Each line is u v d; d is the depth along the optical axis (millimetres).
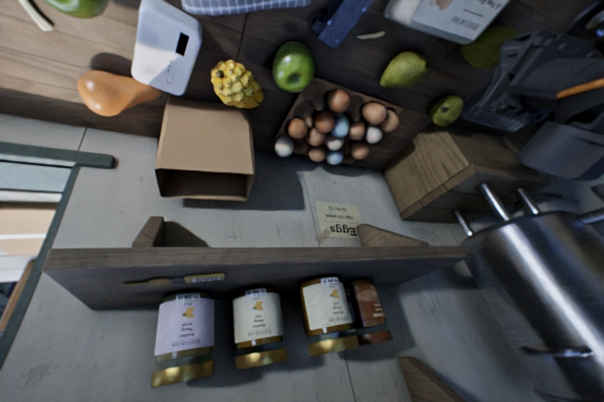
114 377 340
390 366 488
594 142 285
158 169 420
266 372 407
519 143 813
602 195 492
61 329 347
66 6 302
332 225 623
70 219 419
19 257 733
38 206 537
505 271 522
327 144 609
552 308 464
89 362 340
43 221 569
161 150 409
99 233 424
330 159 650
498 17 460
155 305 399
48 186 504
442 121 574
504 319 533
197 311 335
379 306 435
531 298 486
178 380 291
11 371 315
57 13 360
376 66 500
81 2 300
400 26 442
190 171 509
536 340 478
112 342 357
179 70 406
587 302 444
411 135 697
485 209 755
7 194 506
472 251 587
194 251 279
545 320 468
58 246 394
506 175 594
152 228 358
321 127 544
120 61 420
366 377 461
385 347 505
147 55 380
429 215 727
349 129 581
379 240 567
